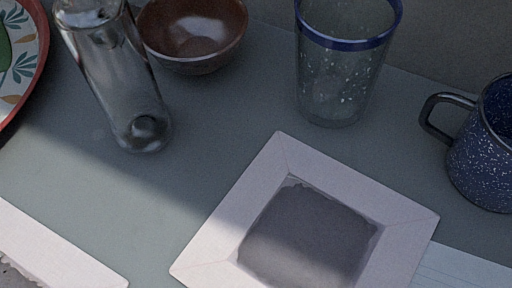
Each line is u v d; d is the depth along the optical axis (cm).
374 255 31.8
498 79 31.0
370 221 33.4
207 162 36.9
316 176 35.6
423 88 40.8
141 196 35.3
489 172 30.3
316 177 35.5
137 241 33.2
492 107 34.4
